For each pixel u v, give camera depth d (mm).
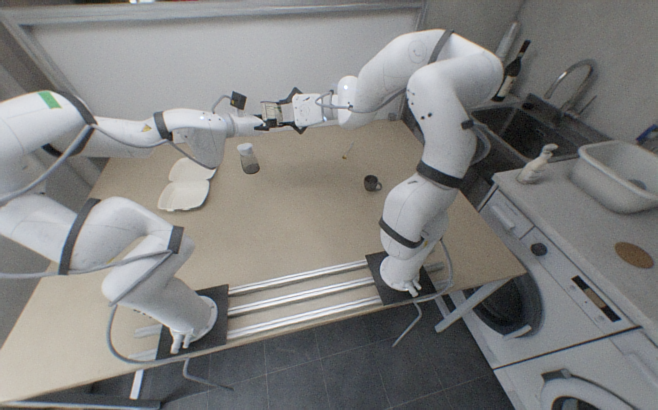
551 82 1296
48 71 948
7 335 965
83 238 435
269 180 1123
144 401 1107
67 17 848
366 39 1148
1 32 1163
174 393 1252
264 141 1327
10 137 383
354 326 1469
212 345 655
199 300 643
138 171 1158
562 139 1208
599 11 1067
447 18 1319
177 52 1021
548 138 1267
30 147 399
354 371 1320
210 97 1179
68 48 935
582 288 810
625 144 962
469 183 1945
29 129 398
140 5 867
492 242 908
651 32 938
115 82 1048
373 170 1174
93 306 746
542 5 1271
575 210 887
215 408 1215
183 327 615
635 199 814
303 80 1220
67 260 424
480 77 388
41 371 636
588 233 820
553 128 1249
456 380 1296
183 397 1242
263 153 1257
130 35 948
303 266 839
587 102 1165
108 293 440
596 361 814
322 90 1279
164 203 1004
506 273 826
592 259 755
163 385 1274
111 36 938
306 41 1098
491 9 1340
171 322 576
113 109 1122
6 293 988
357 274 820
